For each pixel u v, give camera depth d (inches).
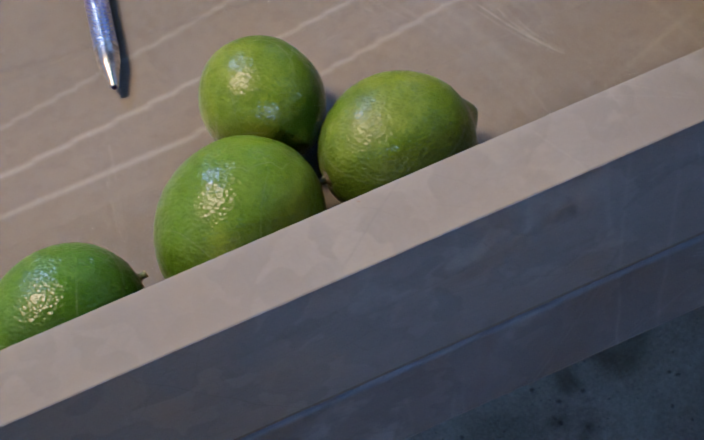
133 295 25.50
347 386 27.48
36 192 29.90
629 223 27.20
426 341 27.42
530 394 58.51
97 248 27.32
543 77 29.96
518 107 29.73
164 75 30.78
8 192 29.96
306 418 27.70
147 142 30.15
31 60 31.23
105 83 30.83
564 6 30.61
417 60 30.39
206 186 26.88
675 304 29.59
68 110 30.64
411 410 28.77
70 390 24.88
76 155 30.17
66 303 26.54
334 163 27.75
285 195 26.93
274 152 27.29
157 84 30.71
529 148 26.00
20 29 31.58
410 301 26.42
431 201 25.74
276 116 28.35
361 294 25.79
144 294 25.49
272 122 28.37
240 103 28.37
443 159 27.57
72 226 29.51
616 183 26.25
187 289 25.46
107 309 25.43
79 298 26.59
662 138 25.86
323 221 25.76
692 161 26.61
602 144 25.90
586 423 57.82
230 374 25.99
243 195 26.73
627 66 29.89
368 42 30.67
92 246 27.33
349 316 26.08
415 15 30.85
